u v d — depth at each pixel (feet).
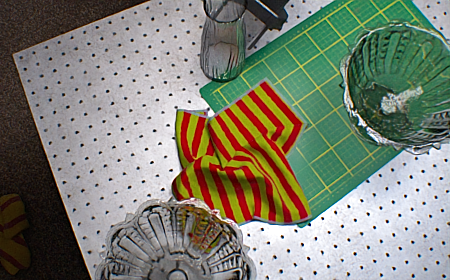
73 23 6.385
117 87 3.448
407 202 3.230
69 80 3.463
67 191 3.259
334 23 3.566
